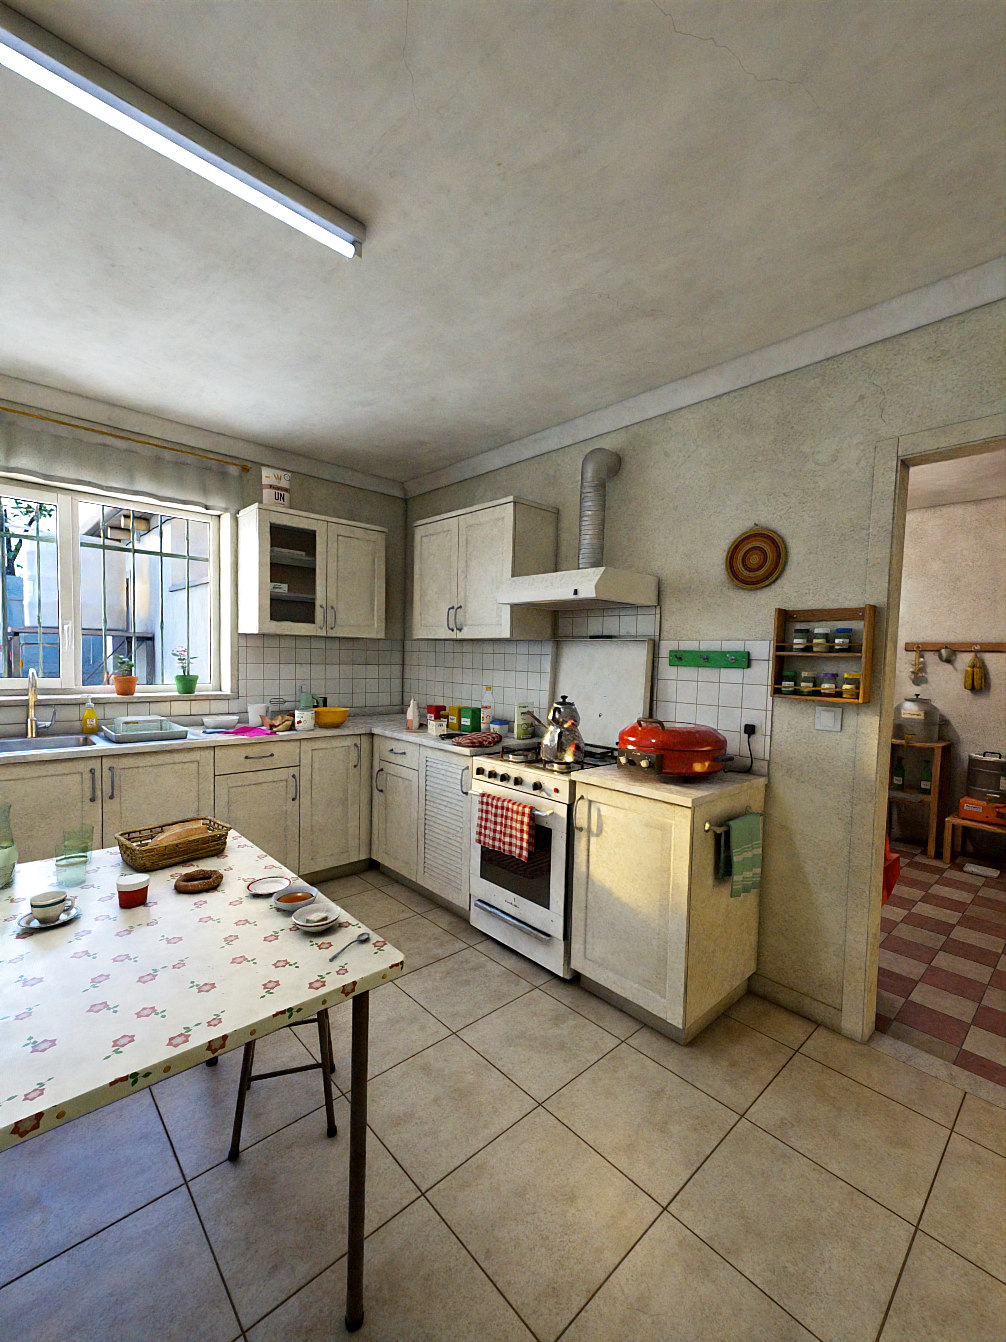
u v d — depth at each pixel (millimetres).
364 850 3418
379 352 2289
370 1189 1450
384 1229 1354
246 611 3279
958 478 3661
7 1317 1176
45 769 2379
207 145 1342
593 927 2203
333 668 3820
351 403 2765
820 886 2143
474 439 3179
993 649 4060
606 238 1640
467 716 3272
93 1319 1172
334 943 1177
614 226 1595
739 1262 1305
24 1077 804
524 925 2436
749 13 1078
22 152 1428
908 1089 1845
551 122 1295
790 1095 1800
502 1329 1165
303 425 3054
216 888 1432
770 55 1149
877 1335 1181
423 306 1979
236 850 1701
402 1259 1290
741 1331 1176
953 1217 1431
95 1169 1494
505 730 3123
